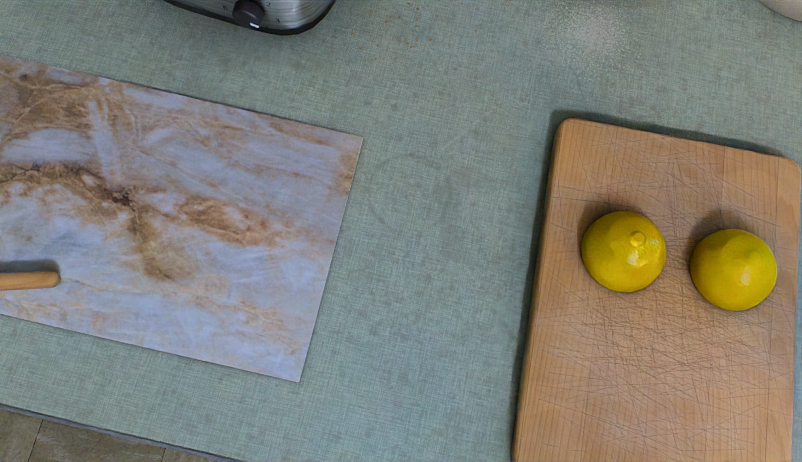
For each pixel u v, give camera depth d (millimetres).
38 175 596
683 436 542
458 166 616
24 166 598
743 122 638
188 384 557
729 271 547
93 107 615
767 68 654
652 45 656
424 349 571
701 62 653
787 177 605
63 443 1412
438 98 633
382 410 557
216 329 567
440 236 598
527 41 652
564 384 550
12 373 554
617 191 596
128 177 599
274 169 606
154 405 551
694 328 566
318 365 564
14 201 589
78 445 1412
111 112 614
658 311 569
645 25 662
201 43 639
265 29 630
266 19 616
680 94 643
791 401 553
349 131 621
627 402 548
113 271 576
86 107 615
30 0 644
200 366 561
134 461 1407
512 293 587
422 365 567
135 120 613
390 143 619
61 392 551
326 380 561
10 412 1424
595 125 612
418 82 637
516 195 611
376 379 563
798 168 608
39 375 554
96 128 610
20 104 613
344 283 583
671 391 551
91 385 554
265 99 626
